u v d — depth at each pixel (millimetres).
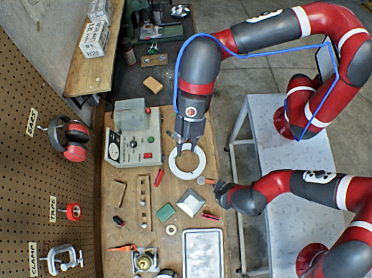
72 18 844
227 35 533
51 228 553
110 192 996
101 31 796
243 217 1786
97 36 782
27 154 495
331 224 877
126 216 987
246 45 525
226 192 723
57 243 565
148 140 1047
